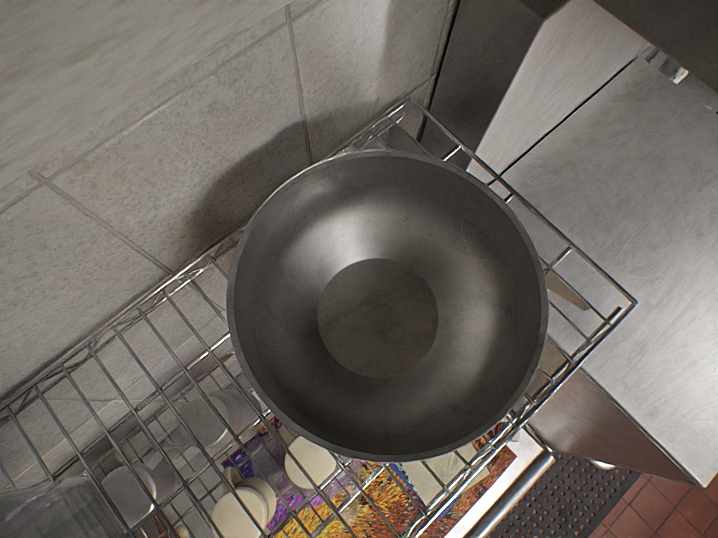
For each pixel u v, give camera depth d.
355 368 0.401
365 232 0.419
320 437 0.290
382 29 0.394
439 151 0.654
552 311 0.791
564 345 0.772
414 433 0.331
